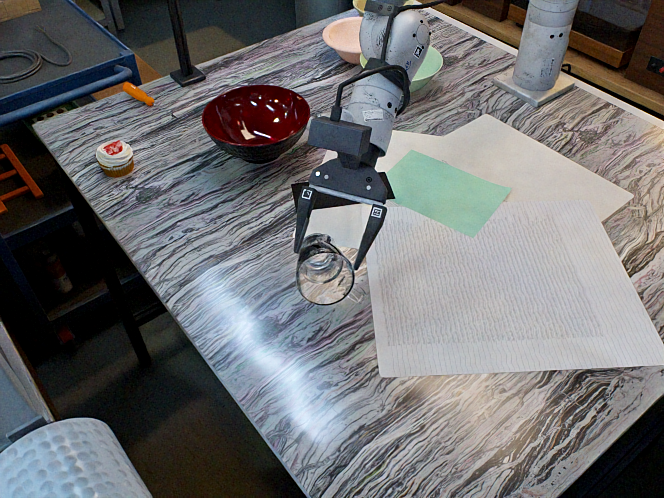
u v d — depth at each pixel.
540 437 0.761
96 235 1.465
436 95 1.312
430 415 0.784
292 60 1.425
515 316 0.893
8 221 1.593
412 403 0.796
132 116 1.270
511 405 0.792
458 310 0.902
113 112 1.281
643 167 1.132
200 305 0.915
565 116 1.251
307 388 0.814
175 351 1.904
